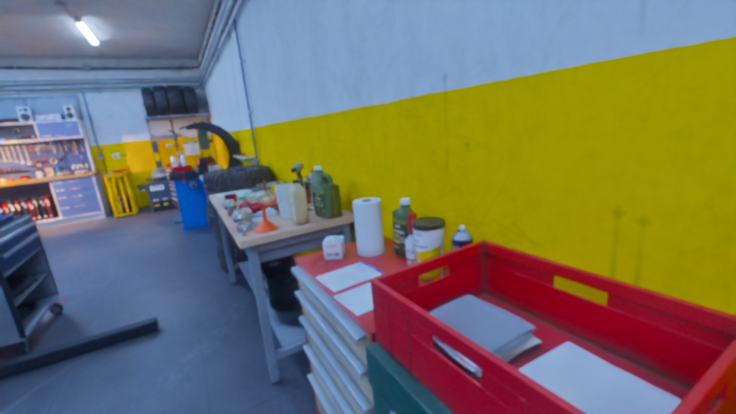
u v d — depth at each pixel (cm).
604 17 72.6
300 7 213.1
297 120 259.3
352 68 170.8
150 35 585.6
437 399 62.3
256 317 264.0
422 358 63.4
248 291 309.2
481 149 108.6
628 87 71.2
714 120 60.9
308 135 244.6
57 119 653.0
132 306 300.6
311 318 139.9
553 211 91.2
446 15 110.7
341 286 116.1
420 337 62.6
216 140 778.2
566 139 84.5
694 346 57.3
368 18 150.0
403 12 128.9
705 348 56.0
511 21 91.3
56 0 412.4
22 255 256.0
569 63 80.5
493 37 97.0
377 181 170.6
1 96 634.2
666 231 70.2
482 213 113.5
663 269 72.0
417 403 62.8
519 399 44.5
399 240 135.9
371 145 168.9
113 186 669.1
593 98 77.4
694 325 56.7
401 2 128.8
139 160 754.8
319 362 139.5
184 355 225.3
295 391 185.4
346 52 173.0
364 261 135.8
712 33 59.1
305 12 207.9
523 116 93.6
